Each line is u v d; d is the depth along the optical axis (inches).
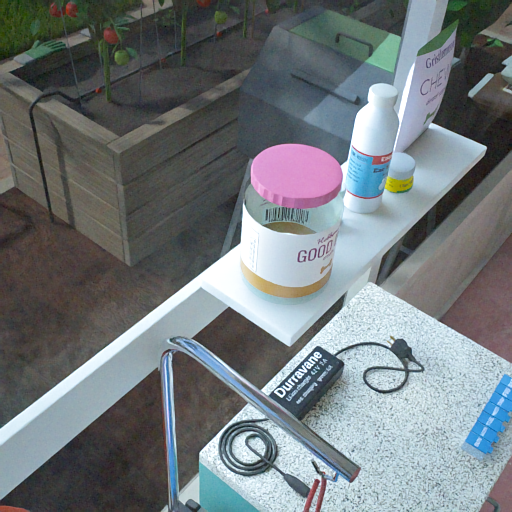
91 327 96.88
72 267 105.58
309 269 31.26
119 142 92.12
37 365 91.43
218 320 43.94
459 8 51.73
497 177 88.57
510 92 76.92
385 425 47.77
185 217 111.71
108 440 39.74
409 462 45.72
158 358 32.51
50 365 91.56
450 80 58.13
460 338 54.19
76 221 110.38
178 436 47.78
